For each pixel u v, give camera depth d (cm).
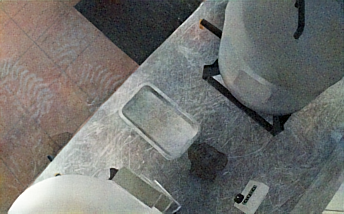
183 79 88.3
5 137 148.6
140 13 166.5
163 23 163.7
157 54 90.9
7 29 168.6
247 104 74.4
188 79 88.3
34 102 153.8
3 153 146.1
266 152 81.5
